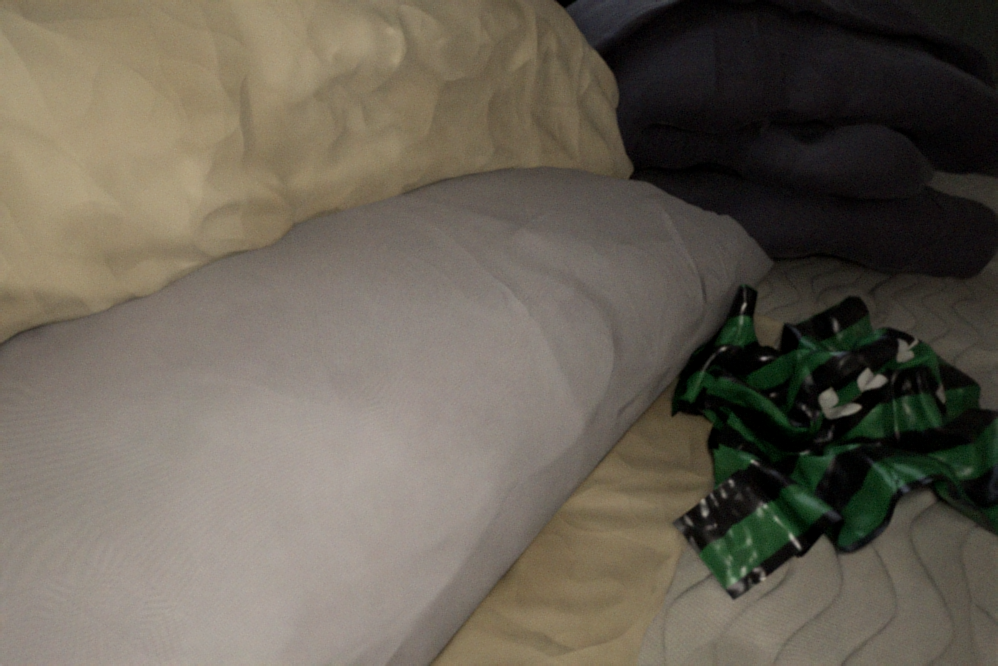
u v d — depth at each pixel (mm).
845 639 315
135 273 252
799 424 424
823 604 333
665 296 373
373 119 339
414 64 336
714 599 338
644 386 358
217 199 261
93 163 222
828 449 396
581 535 359
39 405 206
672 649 316
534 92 446
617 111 661
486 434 253
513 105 435
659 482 395
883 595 336
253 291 268
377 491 217
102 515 181
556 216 371
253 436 211
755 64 618
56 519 178
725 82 620
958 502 352
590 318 322
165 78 235
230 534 188
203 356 233
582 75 485
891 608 329
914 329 592
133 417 207
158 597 168
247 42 260
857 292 676
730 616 333
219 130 251
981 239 630
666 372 387
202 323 249
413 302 279
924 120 612
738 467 373
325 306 267
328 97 307
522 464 264
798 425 424
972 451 396
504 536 258
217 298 263
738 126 643
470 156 403
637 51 673
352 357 249
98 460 194
